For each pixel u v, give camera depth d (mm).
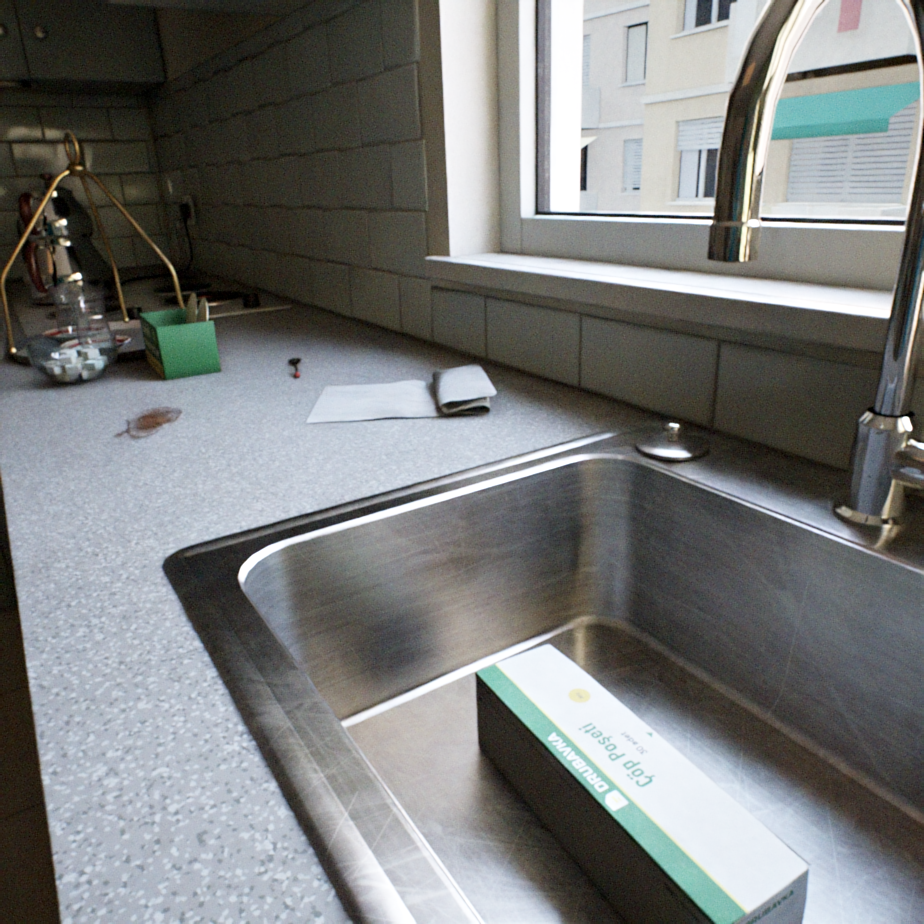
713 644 632
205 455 732
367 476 664
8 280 2318
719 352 714
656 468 657
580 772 457
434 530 614
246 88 1628
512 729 517
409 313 1225
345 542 571
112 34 2071
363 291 1357
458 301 1089
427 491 621
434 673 649
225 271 2101
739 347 691
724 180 360
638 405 822
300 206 1522
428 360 1080
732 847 402
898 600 490
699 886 381
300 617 563
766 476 624
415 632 627
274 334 1313
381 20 1092
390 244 1226
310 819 303
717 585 618
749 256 367
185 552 530
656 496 661
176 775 334
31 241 1665
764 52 341
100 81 2104
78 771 338
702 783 445
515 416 813
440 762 562
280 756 337
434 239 1116
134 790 326
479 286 1042
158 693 389
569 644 697
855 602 516
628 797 437
